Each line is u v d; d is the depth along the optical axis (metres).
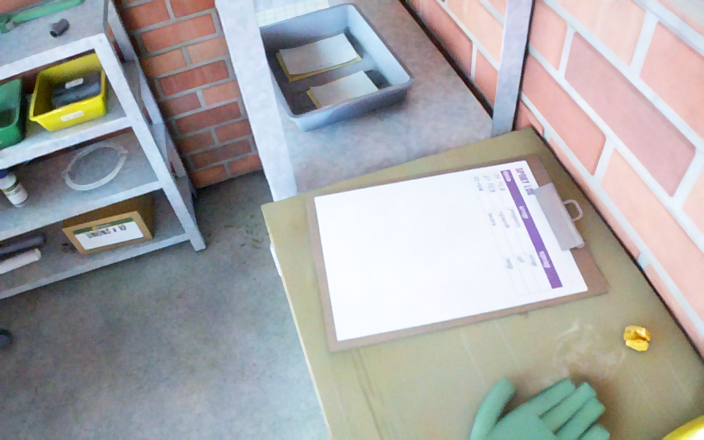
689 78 0.458
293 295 0.640
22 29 1.252
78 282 1.824
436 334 0.594
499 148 0.755
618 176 0.617
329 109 0.853
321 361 0.587
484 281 0.623
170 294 1.762
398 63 0.910
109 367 1.615
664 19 0.467
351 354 0.589
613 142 0.610
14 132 1.324
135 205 1.675
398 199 0.708
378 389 0.562
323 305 0.625
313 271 0.658
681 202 0.524
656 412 0.514
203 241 1.852
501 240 0.655
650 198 0.569
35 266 1.756
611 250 0.637
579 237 0.636
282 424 1.469
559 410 0.517
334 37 1.048
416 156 0.842
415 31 1.053
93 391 1.569
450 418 0.535
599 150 0.638
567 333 0.578
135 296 1.768
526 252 0.641
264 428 1.466
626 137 0.577
